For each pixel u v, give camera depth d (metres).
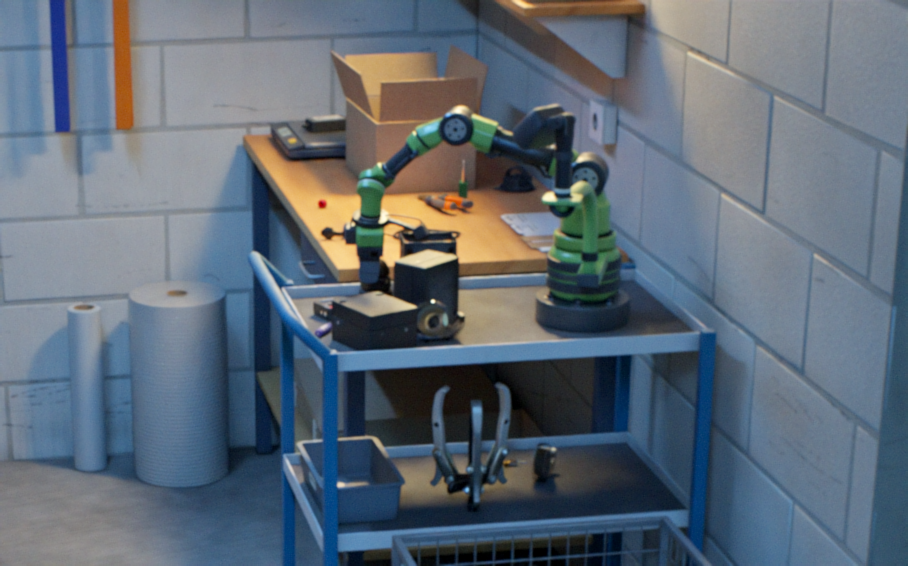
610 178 4.693
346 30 5.681
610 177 4.692
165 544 5.407
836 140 3.493
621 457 4.442
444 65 5.756
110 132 5.685
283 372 4.362
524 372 5.515
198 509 5.625
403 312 3.941
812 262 3.630
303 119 5.751
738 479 4.044
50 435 5.961
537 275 4.366
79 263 5.799
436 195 5.059
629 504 4.198
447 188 5.090
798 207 3.670
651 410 4.525
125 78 5.542
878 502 3.449
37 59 5.585
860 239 3.429
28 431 5.947
